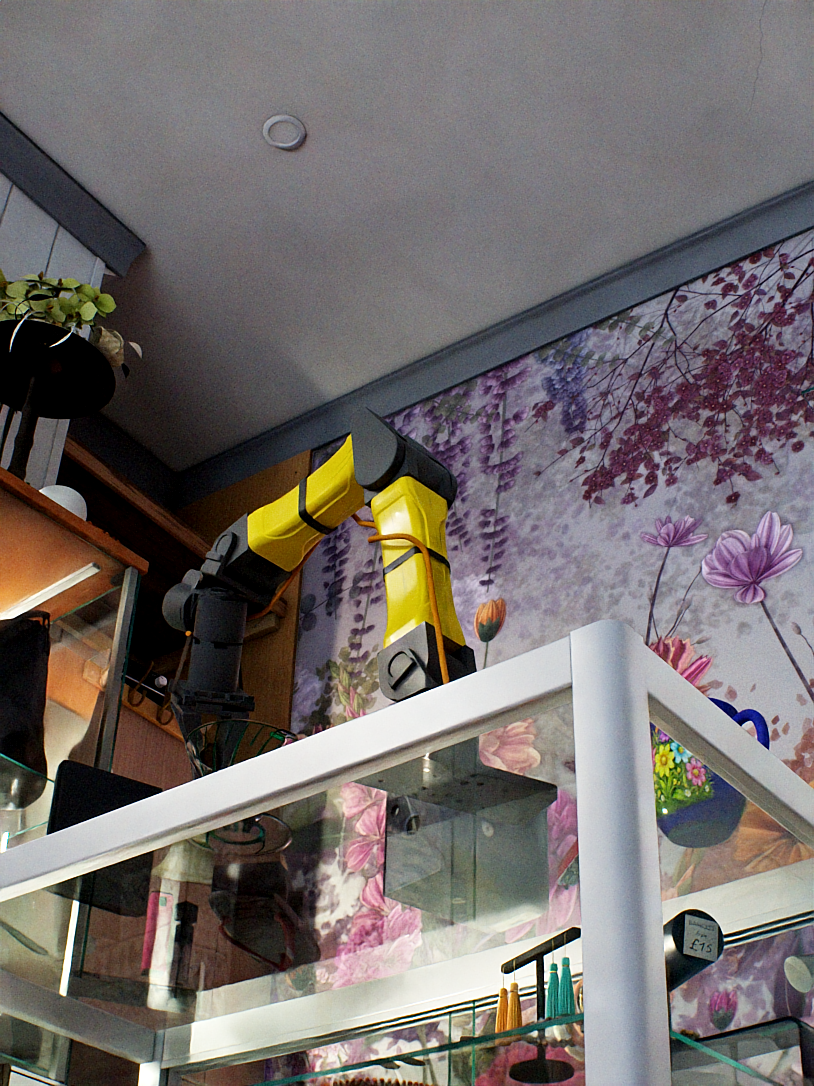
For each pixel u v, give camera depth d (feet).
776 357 9.783
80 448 9.941
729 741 3.804
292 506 5.368
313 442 12.280
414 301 11.247
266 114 9.876
